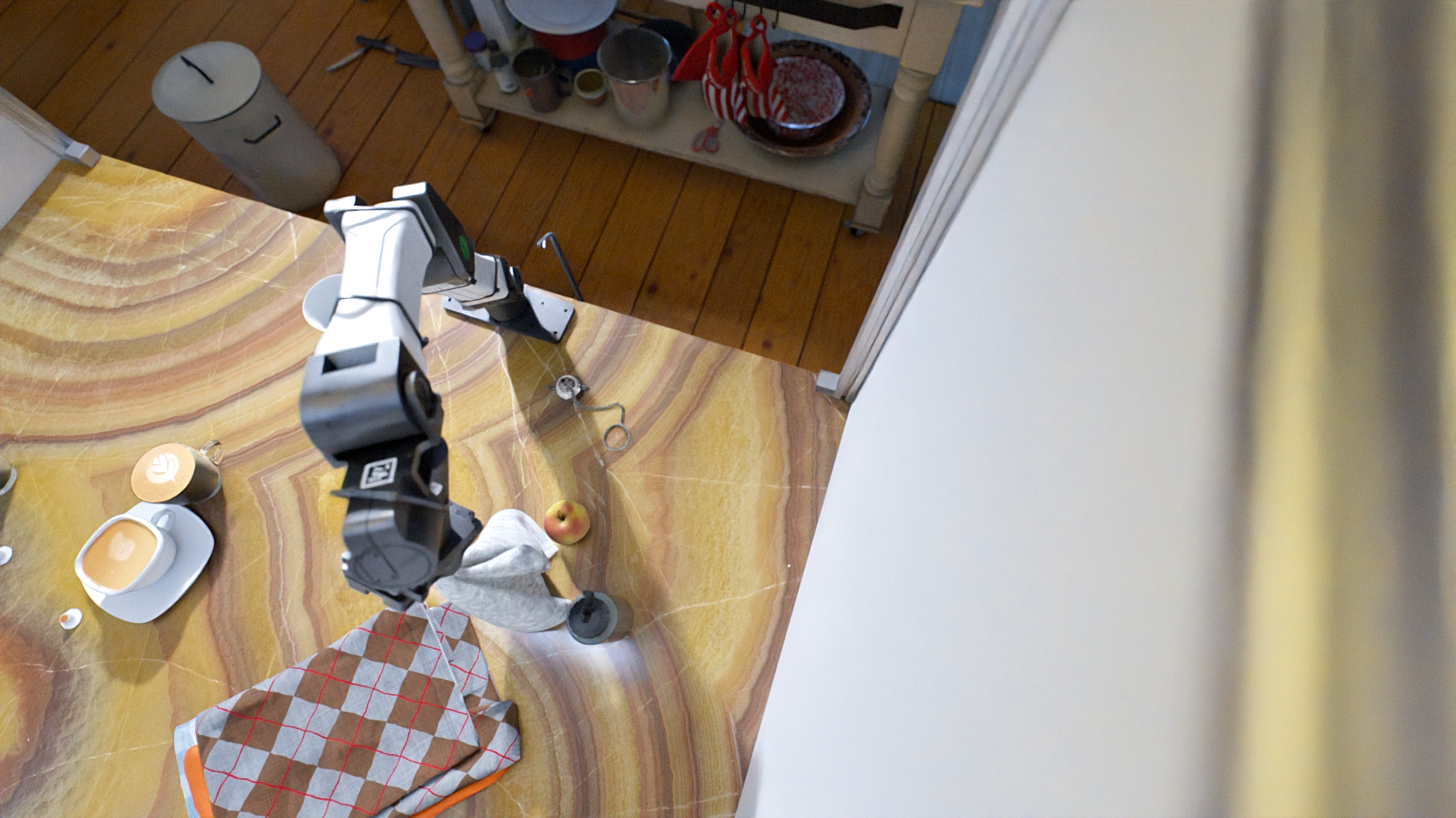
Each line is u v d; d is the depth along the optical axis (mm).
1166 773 111
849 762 330
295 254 1101
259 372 1028
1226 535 68
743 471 988
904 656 291
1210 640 66
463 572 693
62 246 1098
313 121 2176
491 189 2097
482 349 1049
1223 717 61
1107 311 191
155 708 864
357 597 916
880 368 764
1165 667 119
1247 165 86
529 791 840
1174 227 167
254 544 938
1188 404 137
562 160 2142
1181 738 110
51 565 923
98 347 1037
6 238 1101
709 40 1455
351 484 484
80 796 828
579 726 866
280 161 1877
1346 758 55
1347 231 73
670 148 1922
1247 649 61
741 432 1009
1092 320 200
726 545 950
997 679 188
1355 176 75
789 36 2338
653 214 2077
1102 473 164
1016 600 192
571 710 873
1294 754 55
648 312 1958
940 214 565
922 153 2180
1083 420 184
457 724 845
